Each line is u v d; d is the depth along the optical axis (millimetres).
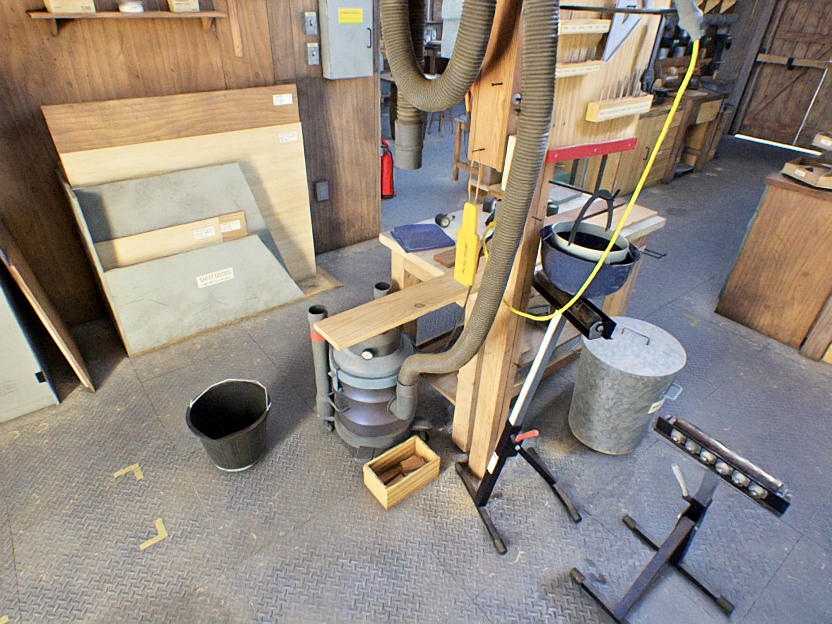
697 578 1778
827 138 2636
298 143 2993
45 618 1623
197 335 2907
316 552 1840
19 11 2201
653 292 3499
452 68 1073
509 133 1229
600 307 3312
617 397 2072
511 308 1490
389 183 3900
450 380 2274
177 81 2698
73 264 2788
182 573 1759
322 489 2066
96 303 2958
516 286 1592
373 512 1986
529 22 970
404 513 1987
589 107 1367
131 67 2544
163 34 2564
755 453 2308
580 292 1350
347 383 1956
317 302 3244
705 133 5761
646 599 1740
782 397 2635
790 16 6494
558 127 1331
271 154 2919
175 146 2585
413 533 1916
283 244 3224
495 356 1779
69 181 2368
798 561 1876
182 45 2637
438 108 1178
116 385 2537
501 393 1861
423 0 1237
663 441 2350
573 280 1393
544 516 1997
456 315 3174
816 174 2784
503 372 1797
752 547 1917
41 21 2259
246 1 2729
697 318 3241
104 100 2536
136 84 2590
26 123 2388
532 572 1806
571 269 1377
